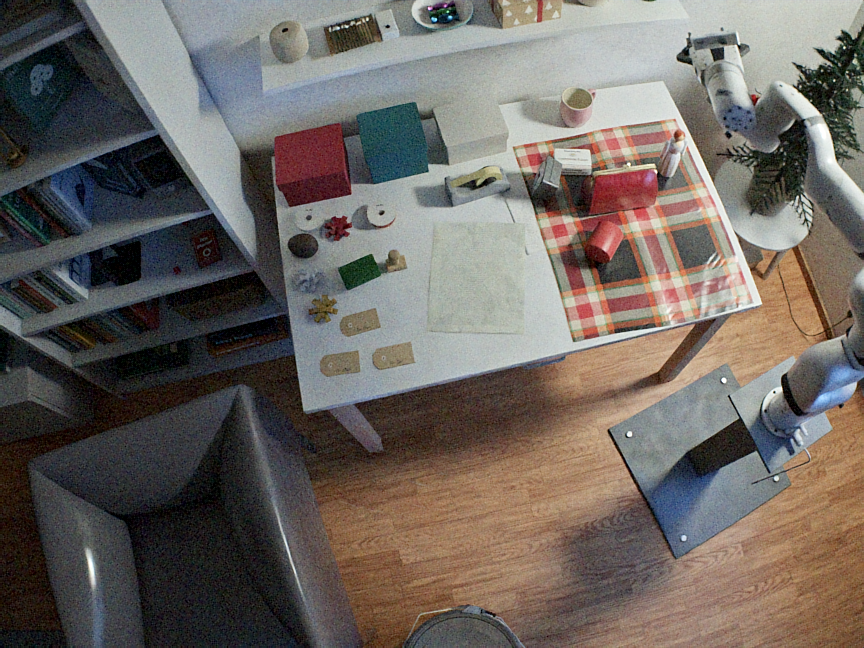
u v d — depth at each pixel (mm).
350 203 1631
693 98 1852
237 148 1623
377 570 2046
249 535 1422
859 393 2126
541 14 1244
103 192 1407
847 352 1079
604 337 1480
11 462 2221
